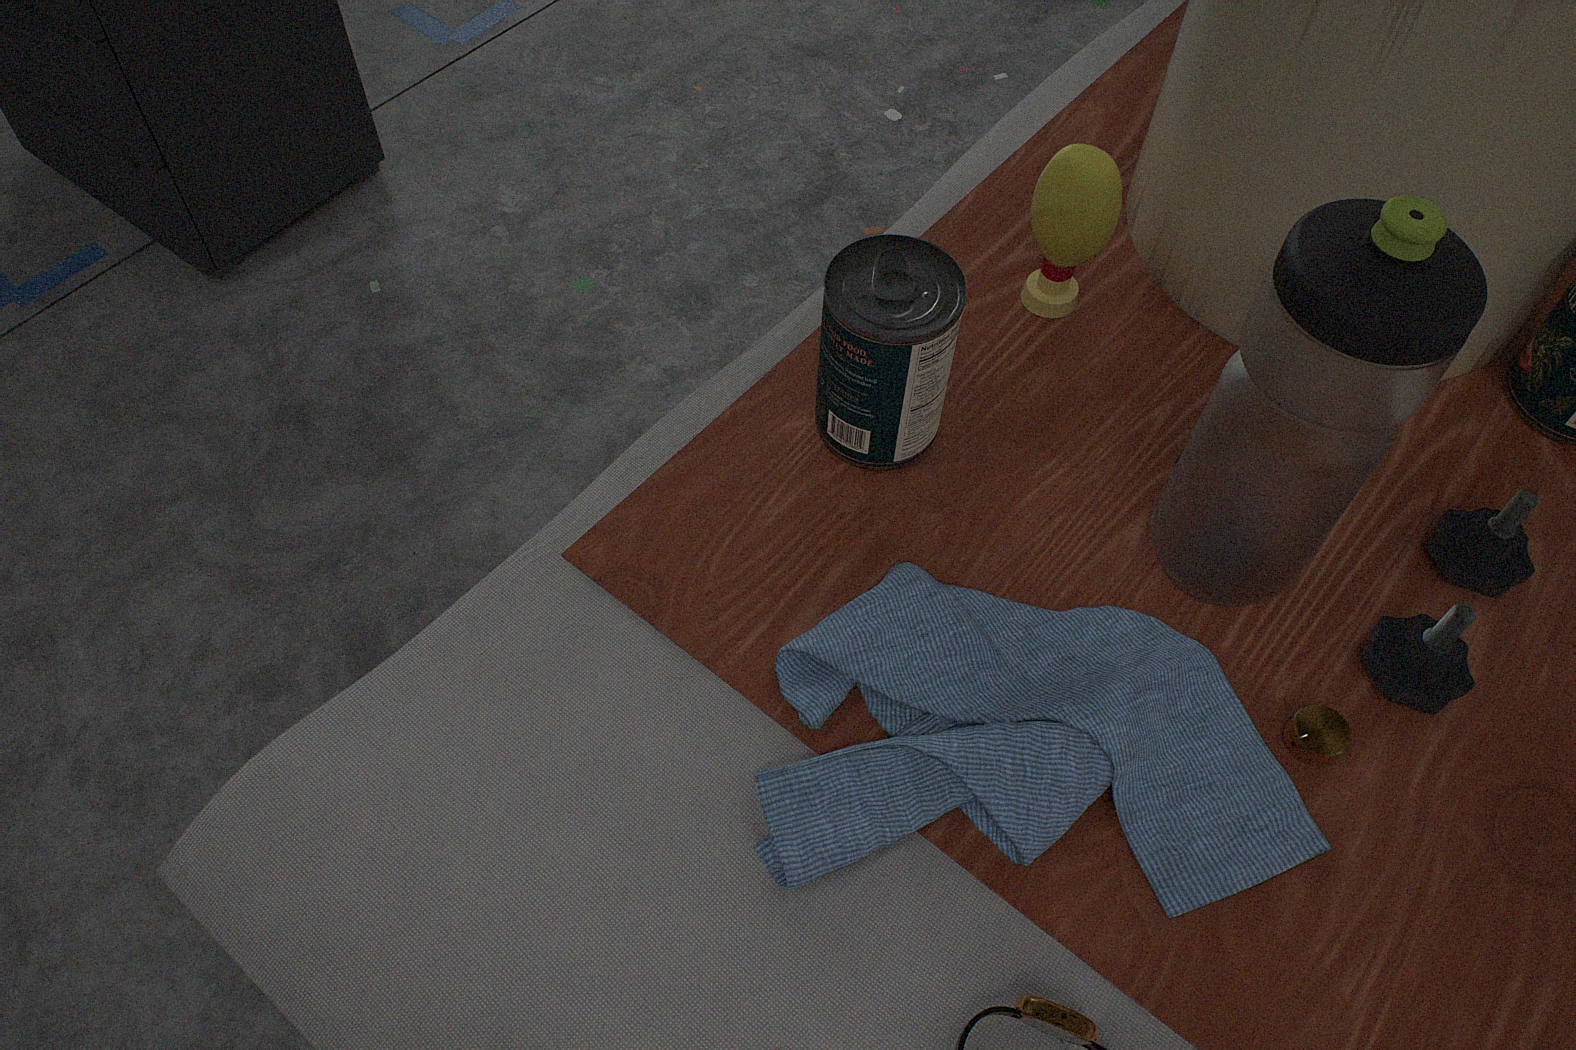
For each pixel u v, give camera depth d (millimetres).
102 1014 1188
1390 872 504
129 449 1591
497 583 576
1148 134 703
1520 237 574
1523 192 549
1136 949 483
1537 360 627
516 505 1555
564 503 1559
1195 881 496
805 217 1886
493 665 551
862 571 583
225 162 1667
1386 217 412
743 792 519
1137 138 777
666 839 506
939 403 596
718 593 573
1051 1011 449
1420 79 518
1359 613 576
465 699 540
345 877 490
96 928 1236
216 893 498
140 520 1527
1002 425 638
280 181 1761
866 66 2111
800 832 497
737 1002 469
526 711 538
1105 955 481
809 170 1950
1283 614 575
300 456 1592
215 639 1433
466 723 533
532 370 1689
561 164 1941
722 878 497
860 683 533
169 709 1380
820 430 621
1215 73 602
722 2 2209
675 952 479
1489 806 521
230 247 1749
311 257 1805
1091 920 489
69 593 1464
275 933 487
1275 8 549
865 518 601
